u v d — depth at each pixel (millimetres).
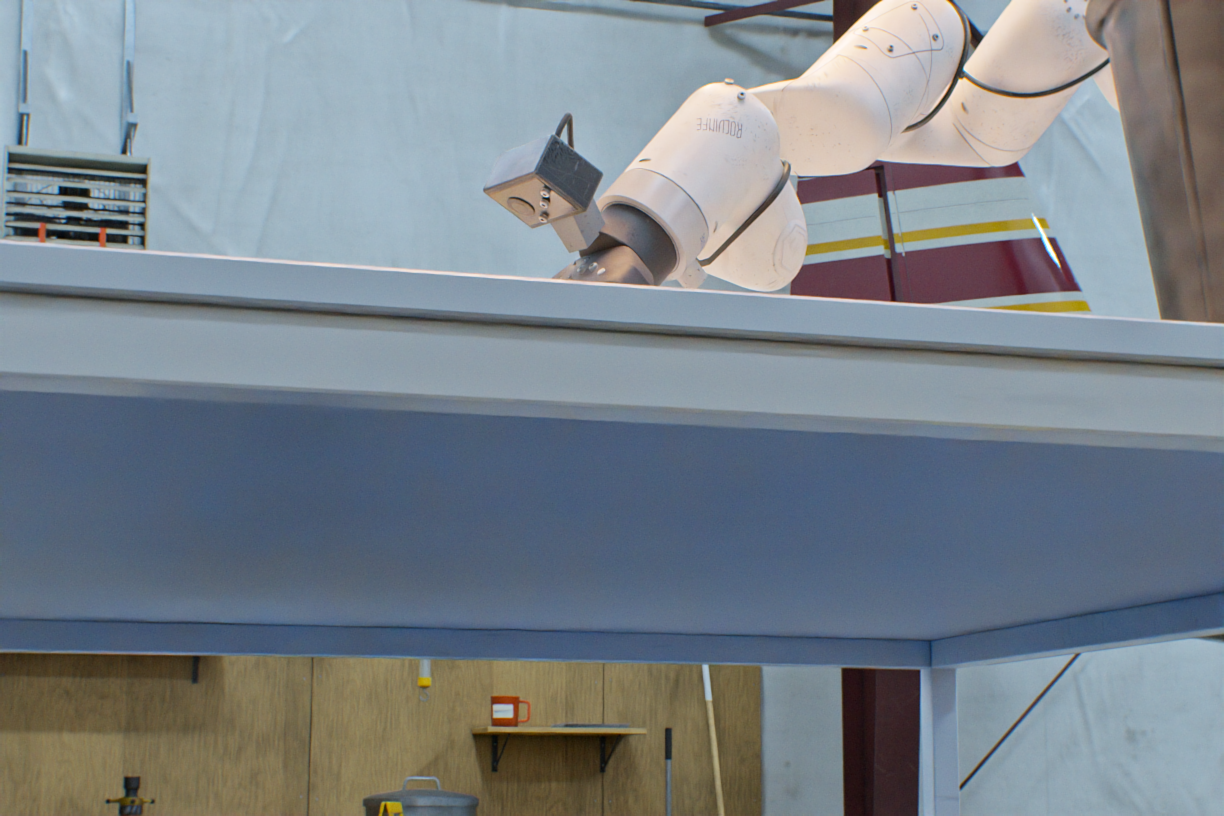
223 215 9326
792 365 983
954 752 2742
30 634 2464
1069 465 1343
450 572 1971
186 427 1216
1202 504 1513
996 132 1825
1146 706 10114
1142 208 1355
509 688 9262
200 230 9286
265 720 8964
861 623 2508
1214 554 1810
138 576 2006
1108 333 1017
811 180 8072
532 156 1448
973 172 7781
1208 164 1279
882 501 1504
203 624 2517
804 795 9597
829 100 1666
